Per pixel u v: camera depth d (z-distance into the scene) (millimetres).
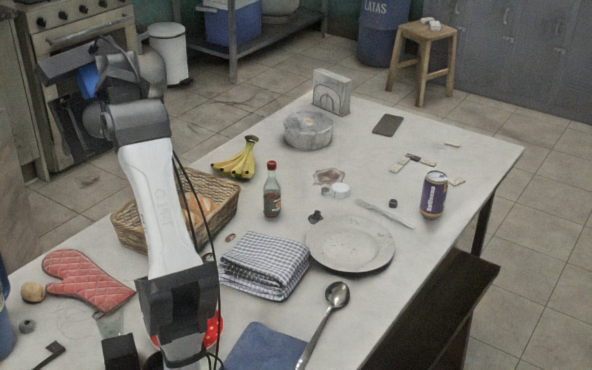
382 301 1412
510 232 2897
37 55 2807
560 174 3346
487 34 3929
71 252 1482
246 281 1413
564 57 3729
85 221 2874
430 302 1859
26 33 2775
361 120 2164
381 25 4345
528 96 3957
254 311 1374
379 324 1351
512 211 3041
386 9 4281
